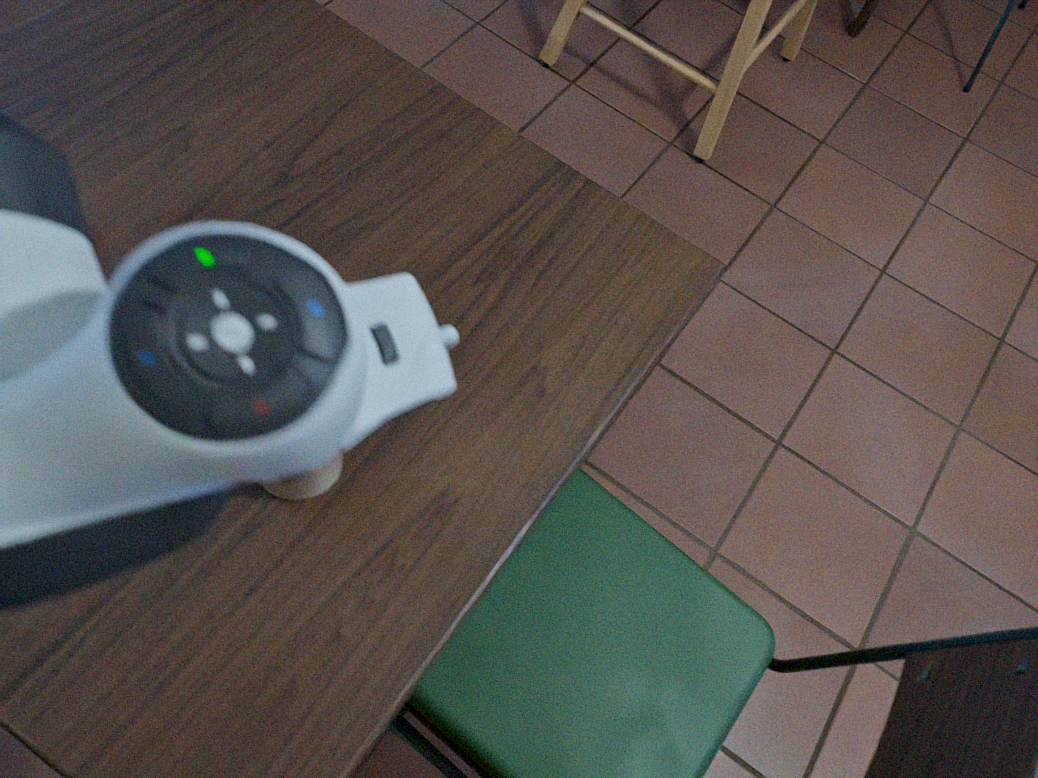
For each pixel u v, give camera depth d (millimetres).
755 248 2151
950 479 1903
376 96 1110
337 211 1006
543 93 2294
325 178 1028
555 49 2294
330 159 1044
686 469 1797
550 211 1067
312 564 795
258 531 802
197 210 971
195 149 1013
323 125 1069
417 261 991
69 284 323
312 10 1167
